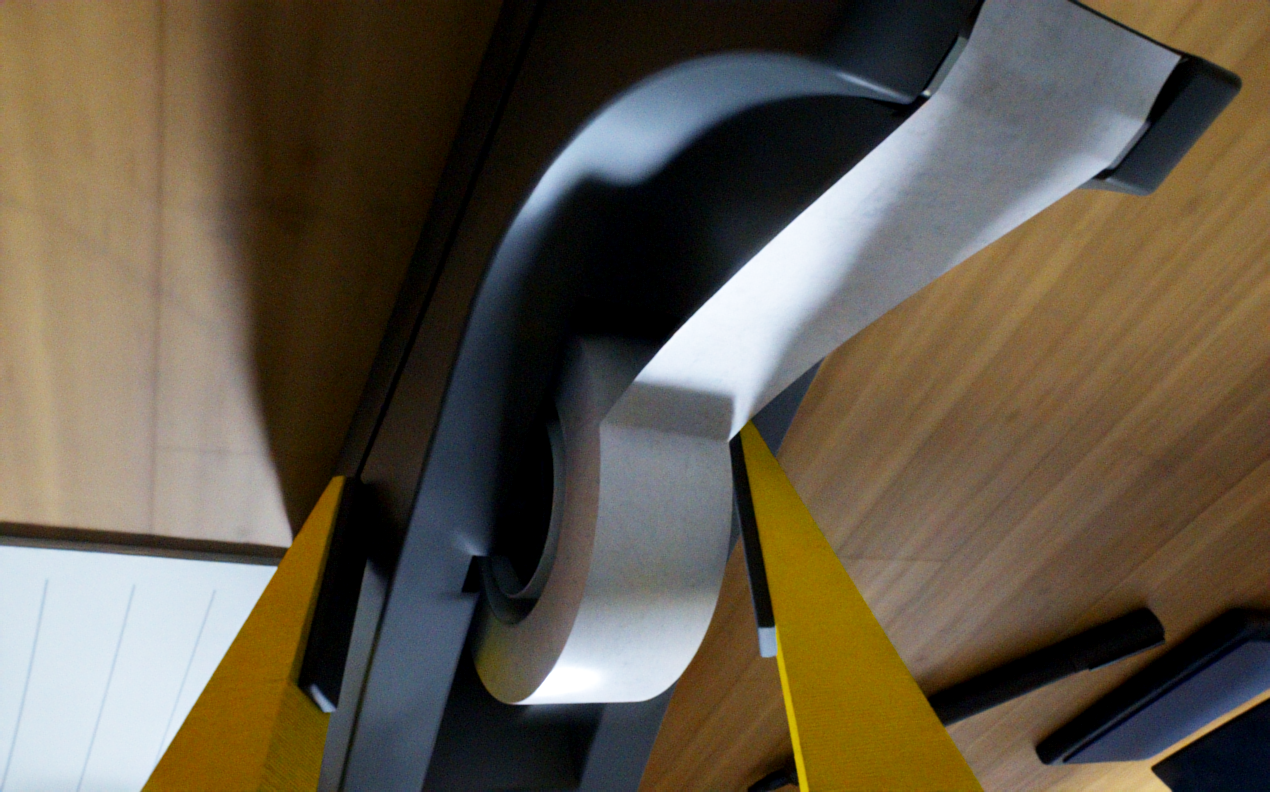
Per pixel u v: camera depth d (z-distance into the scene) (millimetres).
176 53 108
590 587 102
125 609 173
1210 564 298
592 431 106
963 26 59
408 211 131
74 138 112
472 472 113
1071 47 63
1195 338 204
